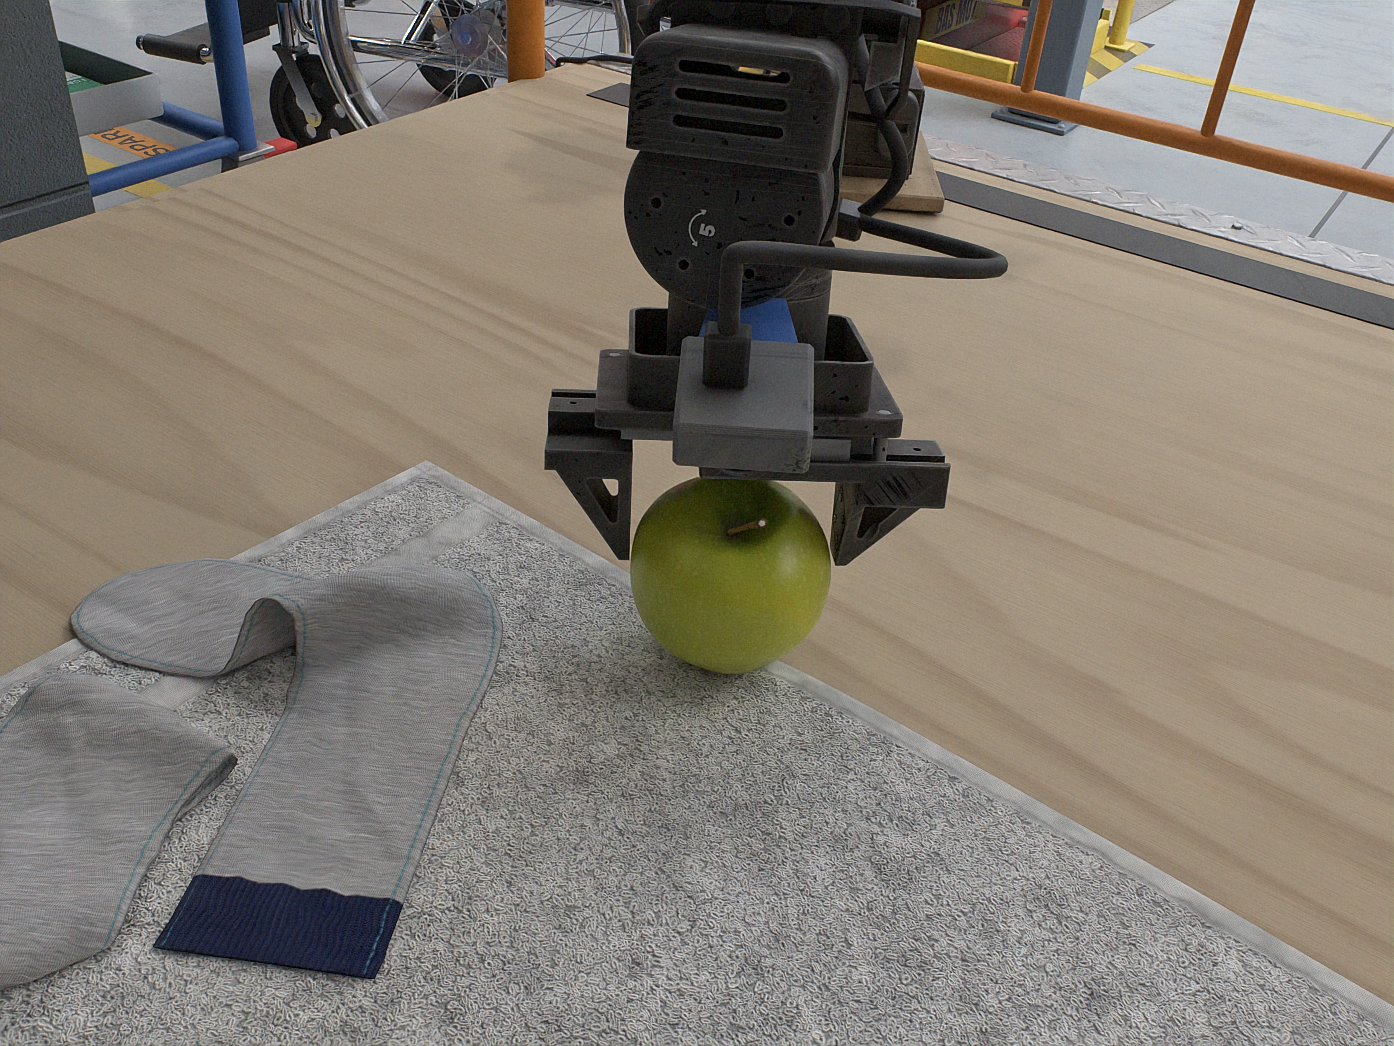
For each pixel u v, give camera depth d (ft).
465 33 6.400
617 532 1.555
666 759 1.497
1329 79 10.588
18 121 3.093
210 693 1.537
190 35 7.659
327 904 1.292
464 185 2.964
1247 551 1.951
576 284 2.568
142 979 1.218
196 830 1.367
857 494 1.456
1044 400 2.300
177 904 1.289
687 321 1.417
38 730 1.433
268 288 2.463
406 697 1.543
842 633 1.728
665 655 1.647
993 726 1.599
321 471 1.964
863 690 1.638
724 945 1.292
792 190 1.144
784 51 1.076
